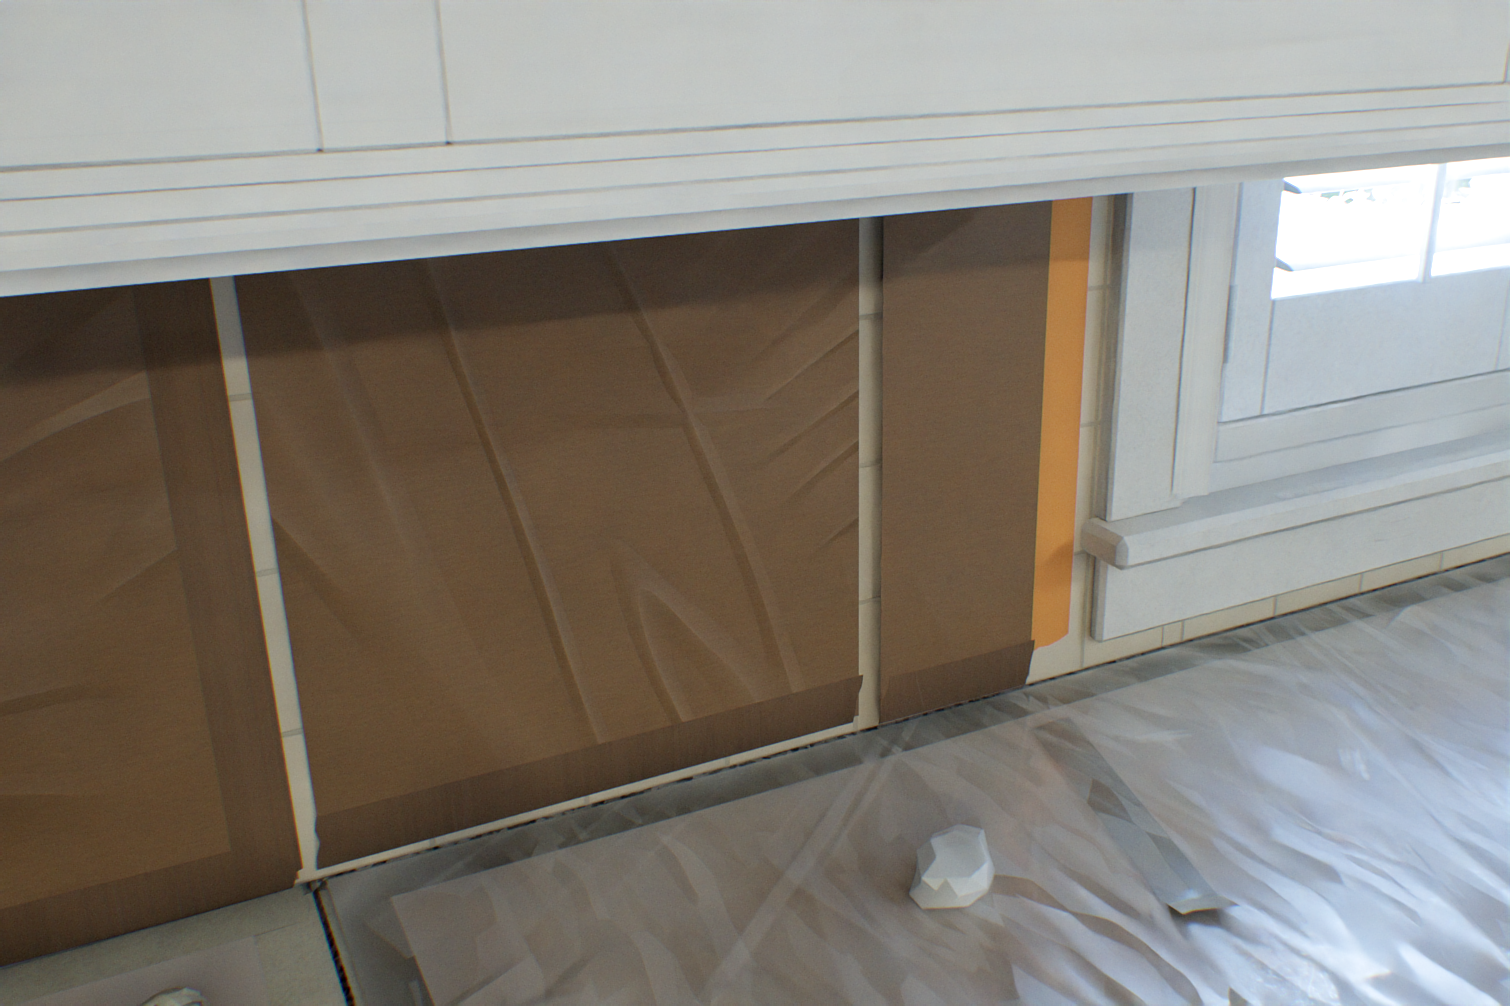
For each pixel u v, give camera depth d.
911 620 0.982
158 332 0.709
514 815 0.891
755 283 0.857
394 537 0.800
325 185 0.422
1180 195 0.973
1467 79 0.637
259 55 0.405
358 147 0.425
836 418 0.914
